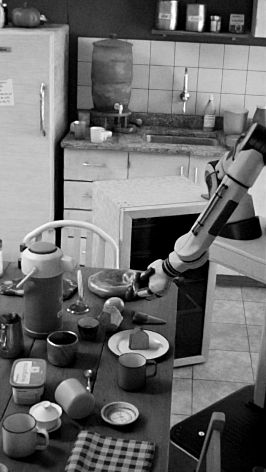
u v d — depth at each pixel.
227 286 4.386
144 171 4.107
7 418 1.666
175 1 4.138
